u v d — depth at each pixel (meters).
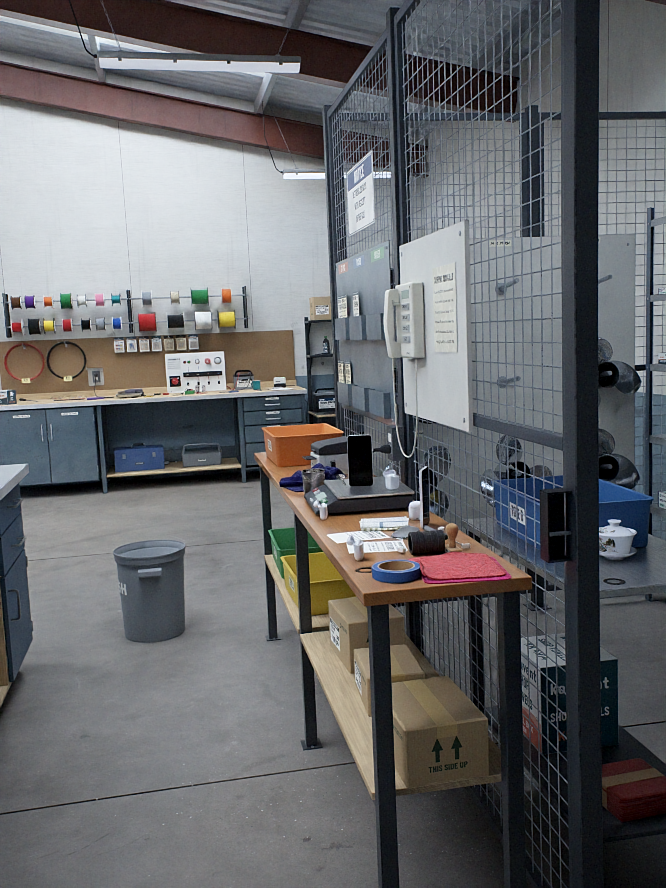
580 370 1.682
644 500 2.206
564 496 1.790
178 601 4.227
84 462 8.235
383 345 3.162
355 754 2.124
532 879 2.115
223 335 9.021
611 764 2.221
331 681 2.569
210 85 8.492
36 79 8.318
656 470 5.167
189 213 8.835
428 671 2.613
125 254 8.763
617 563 2.106
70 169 8.573
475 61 6.843
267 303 9.091
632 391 4.170
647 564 2.088
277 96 8.536
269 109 8.866
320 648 2.840
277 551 3.719
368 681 2.310
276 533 4.023
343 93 3.569
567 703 1.846
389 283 3.021
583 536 1.725
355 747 2.159
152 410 8.991
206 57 5.229
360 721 2.300
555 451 4.311
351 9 6.278
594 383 1.691
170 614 4.191
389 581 1.884
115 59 5.128
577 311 1.667
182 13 6.253
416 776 1.955
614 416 4.349
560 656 2.444
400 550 2.127
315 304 8.915
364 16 6.320
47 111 8.474
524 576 1.892
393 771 1.902
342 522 2.503
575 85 1.614
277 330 9.122
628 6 5.172
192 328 8.974
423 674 2.329
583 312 1.669
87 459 8.237
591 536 1.728
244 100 8.809
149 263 8.817
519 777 1.963
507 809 1.973
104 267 8.740
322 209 9.085
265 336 9.105
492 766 2.040
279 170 8.955
